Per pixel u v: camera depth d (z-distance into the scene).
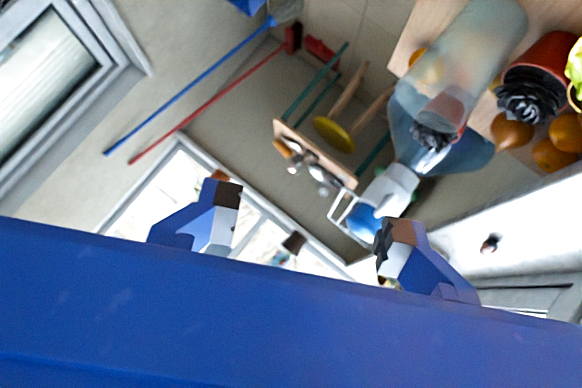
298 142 2.493
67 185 2.282
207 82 2.841
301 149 2.508
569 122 0.671
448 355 0.118
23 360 0.095
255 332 0.110
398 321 0.123
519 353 0.125
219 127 3.011
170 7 2.038
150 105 2.448
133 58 2.112
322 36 2.712
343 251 2.845
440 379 0.112
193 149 2.953
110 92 2.201
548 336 0.132
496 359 0.121
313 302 0.121
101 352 0.098
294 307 0.119
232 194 0.163
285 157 2.717
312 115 3.034
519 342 0.128
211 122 3.018
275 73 3.097
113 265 0.116
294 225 2.776
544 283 0.842
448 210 1.719
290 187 2.929
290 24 2.852
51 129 2.105
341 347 0.113
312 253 2.917
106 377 0.096
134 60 2.136
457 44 0.746
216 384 0.098
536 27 0.616
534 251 0.815
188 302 0.112
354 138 3.003
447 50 0.774
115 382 0.096
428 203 2.319
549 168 0.766
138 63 2.131
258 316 0.114
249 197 2.991
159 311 0.109
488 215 0.820
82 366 0.096
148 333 0.104
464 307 0.134
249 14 2.317
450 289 0.149
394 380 0.109
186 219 0.147
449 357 0.118
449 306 0.133
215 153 2.973
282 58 3.121
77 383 0.094
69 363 0.095
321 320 0.118
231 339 0.107
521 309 0.879
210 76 2.821
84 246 0.118
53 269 0.111
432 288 0.160
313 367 0.107
